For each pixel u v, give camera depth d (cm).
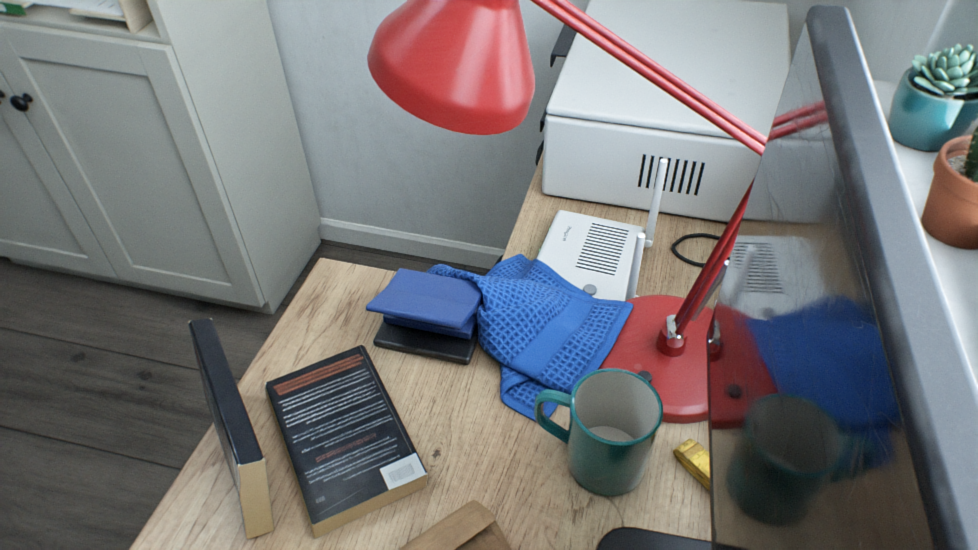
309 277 88.1
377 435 69.5
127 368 171.8
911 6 90.6
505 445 70.9
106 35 131.6
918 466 22.6
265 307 181.7
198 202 155.0
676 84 55.8
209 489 68.0
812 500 31.7
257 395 75.6
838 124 35.4
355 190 189.1
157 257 173.2
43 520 145.0
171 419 161.3
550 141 106.7
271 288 177.9
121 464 153.5
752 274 49.6
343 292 86.2
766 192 48.7
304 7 154.9
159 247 170.1
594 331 78.9
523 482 68.1
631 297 90.0
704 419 72.6
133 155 149.9
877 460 25.5
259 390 76.1
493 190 176.6
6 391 167.6
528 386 75.6
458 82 51.1
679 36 117.7
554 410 73.8
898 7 96.0
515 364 75.5
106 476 151.6
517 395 74.8
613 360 76.0
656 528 64.8
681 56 113.0
